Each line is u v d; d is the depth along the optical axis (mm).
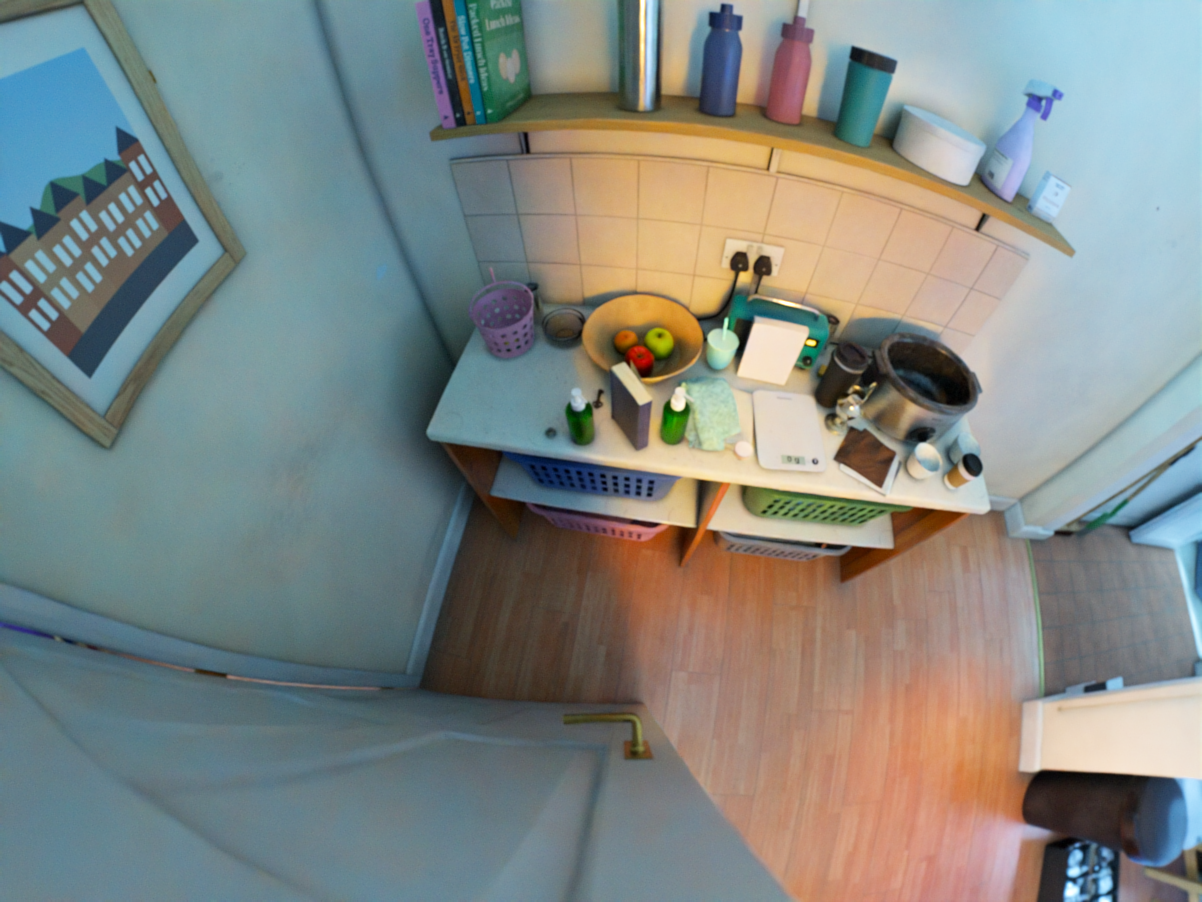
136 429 400
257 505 702
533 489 1412
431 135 585
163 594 450
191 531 527
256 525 700
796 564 1676
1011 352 928
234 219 512
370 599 1147
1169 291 466
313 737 380
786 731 1327
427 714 831
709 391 920
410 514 1365
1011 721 1160
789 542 1710
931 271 816
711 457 924
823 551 1432
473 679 1470
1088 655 1209
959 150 442
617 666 1498
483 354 1104
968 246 718
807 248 876
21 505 195
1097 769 618
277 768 243
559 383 1042
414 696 1216
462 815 254
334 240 801
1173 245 377
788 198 779
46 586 221
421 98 676
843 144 527
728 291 1044
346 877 121
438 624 1582
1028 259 666
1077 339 774
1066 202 498
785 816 1144
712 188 802
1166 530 1240
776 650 1498
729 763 1282
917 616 1507
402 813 232
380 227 953
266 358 684
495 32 455
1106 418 958
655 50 474
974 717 1220
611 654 1523
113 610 337
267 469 726
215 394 568
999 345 926
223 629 588
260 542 712
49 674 142
